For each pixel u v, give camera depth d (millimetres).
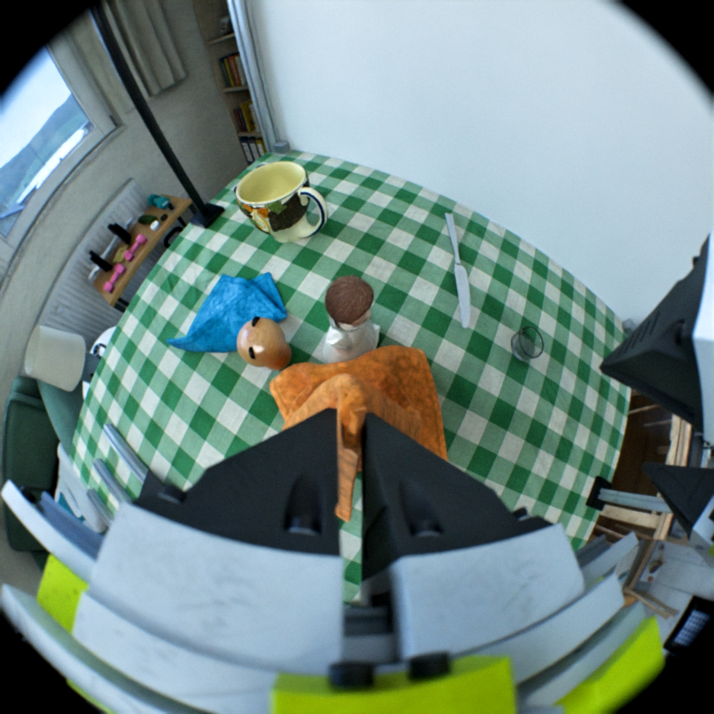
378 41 172
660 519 322
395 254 387
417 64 196
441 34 131
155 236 801
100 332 933
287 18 138
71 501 493
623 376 61
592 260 329
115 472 283
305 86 291
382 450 71
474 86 194
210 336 316
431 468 64
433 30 128
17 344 424
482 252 394
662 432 1044
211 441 310
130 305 365
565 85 112
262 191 347
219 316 326
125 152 598
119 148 551
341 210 413
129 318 358
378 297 367
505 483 297
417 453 72
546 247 387
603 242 281
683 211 104
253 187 325
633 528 848
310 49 206
